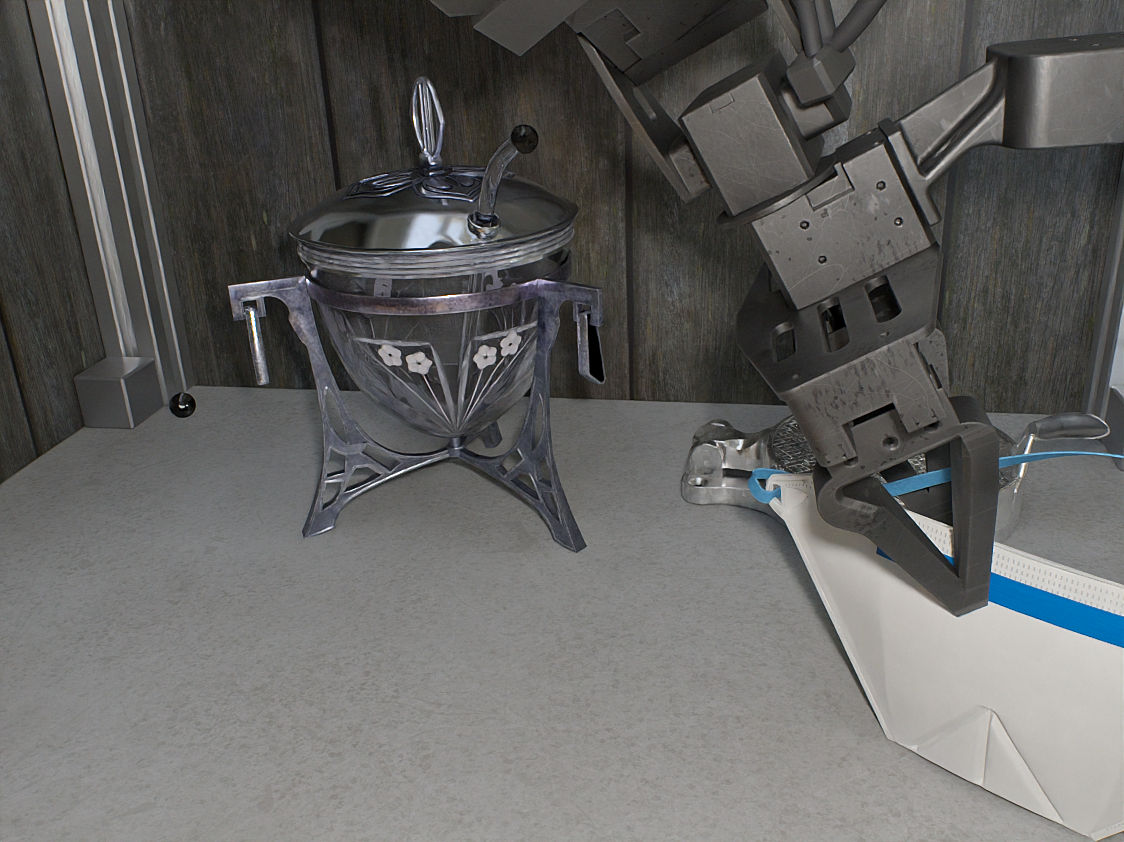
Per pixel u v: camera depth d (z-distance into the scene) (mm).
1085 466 591
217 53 665
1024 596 336
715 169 320
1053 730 336
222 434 681
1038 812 353
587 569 512
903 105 603
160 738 411
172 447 666
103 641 473
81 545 555
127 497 604
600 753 393
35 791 387
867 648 387
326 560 530
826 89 291
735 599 483
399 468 558
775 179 316
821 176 311
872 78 600
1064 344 639
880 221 314
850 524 315
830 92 291
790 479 400
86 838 365
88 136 670
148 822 370
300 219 510
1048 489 568
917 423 274
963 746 362
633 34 300
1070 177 601
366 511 576
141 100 685
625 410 691
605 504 573
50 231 663
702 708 414
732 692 422
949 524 390
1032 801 352
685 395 698
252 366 750
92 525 575
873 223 314
